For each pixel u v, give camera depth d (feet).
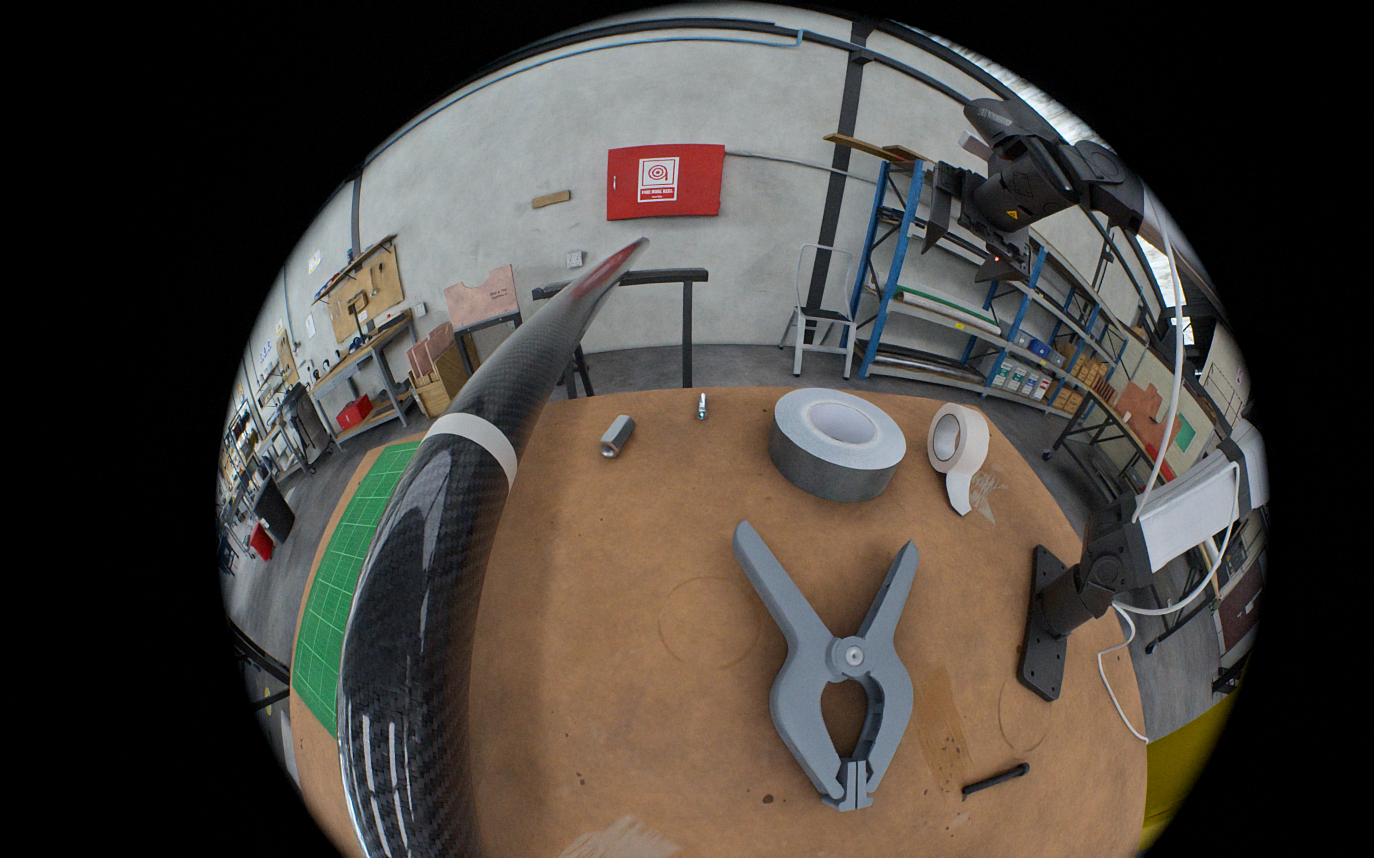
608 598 0.787
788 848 0.444
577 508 0.953
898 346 8.941
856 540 0.975
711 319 8.112
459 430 0.543
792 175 4.843
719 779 0.547
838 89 2.278
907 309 6.538
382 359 5.127
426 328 5.365
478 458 0.564
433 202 2.395
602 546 0.880
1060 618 0.701
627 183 4.122
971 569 0.942
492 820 0.361
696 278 3.043
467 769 0.300
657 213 4.940
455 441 0.525
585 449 1.123
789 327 8.083
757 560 0.750
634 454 1.123
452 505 0.471
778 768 0.571
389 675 0.240
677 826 0.465
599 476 1.044
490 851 0.295
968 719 0.631
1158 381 5.095
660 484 1.044
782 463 1.089
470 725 0.504
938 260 6.806
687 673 0.694
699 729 0.616
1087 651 0.726
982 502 1.161
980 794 0.484
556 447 1.121
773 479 1.103
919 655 0.753
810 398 1.168
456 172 2.040
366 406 5.111
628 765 0.542
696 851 0.429
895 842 0.435
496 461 0.621
